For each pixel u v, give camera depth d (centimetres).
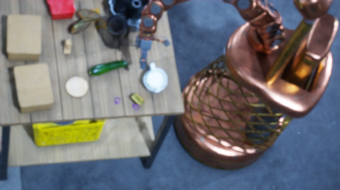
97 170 452.9
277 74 377.9
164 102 390.9
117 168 455.7
